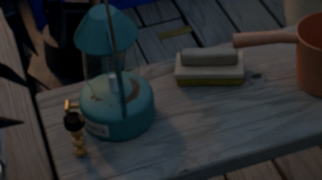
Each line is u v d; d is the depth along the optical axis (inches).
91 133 45.21
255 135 44.41
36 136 52.94
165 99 47.66
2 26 64.29
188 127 45.43
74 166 43.61
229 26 72.73
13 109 55.47
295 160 57.95
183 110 46.69
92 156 44.14
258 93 47.38
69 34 56.81
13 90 57.25
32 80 73.93
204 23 73.47
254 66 49.57
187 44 70.97
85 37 41.03
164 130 45.40
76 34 41.89
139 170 42.93
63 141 45.36
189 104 47.09
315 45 48.36
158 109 46.96
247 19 73.47
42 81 57.20
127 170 43.00
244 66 49.65
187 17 74.53
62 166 43.69
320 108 45.81
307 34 47.47
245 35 44.93
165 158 43.51
